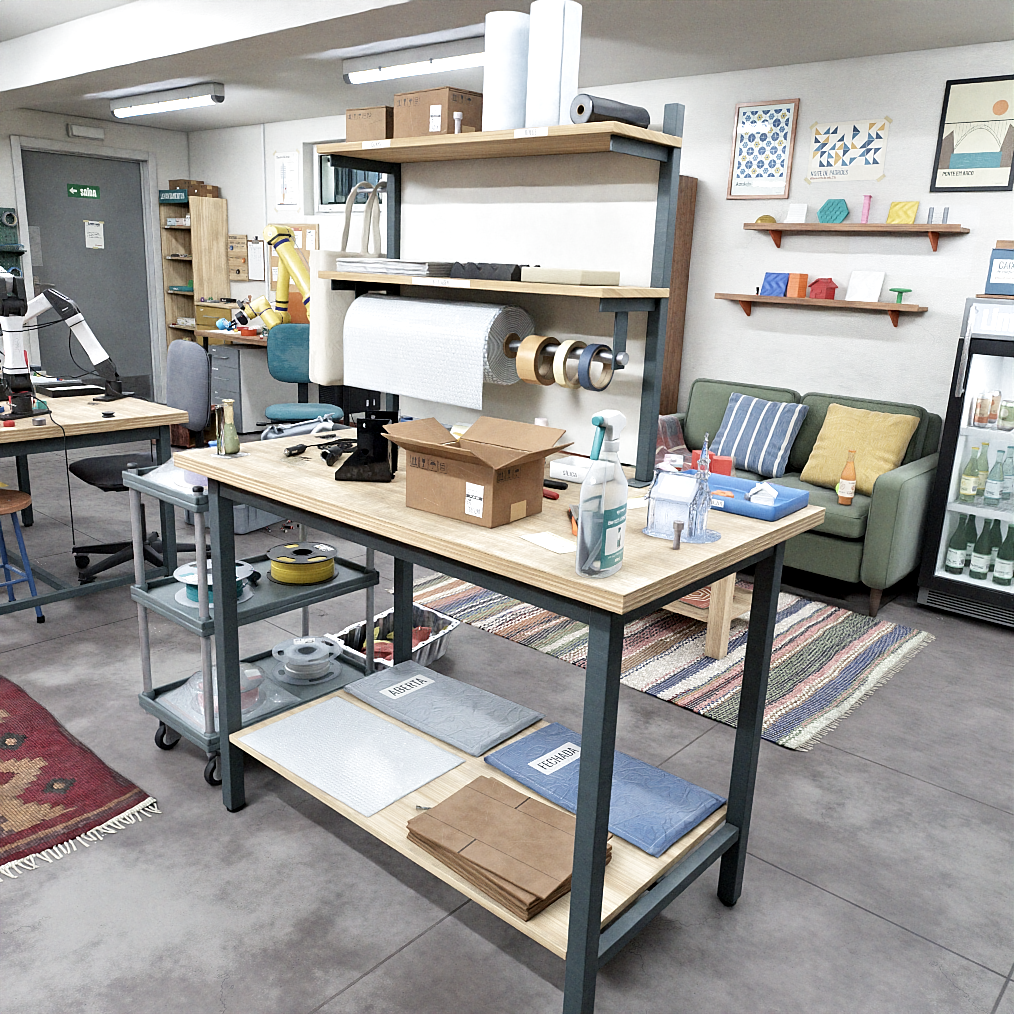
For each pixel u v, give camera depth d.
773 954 1.839
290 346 5.603
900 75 3.997
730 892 1.958
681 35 3.847
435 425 1.735
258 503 1.912
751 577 4.109
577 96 1.632
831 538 3.715
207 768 2.308
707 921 1.924
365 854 2.093
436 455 1.567
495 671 3.057
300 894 1.953
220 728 2.180
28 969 1.721
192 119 6.947
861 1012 1.703
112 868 2.010
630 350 1.885
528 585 1.439
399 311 2.055
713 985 1.752
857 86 4.122
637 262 1.838
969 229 3.911
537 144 1.769
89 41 3.969
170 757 2.458
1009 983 1.788
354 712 2.291
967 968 1.823
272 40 3.278
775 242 4.447
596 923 1.496
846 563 3.673
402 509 1.626
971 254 3.933
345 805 1.902
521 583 1.449
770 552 1.741
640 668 3.113
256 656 2.719
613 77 4.758
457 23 2.934
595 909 1.483
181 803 2.256
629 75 4.692
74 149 7.044
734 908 1.967
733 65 4.365
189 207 7.277
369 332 2.105
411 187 2.221
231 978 1.720
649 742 2.641
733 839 1.899
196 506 2.081
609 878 1.709
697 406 4.604
